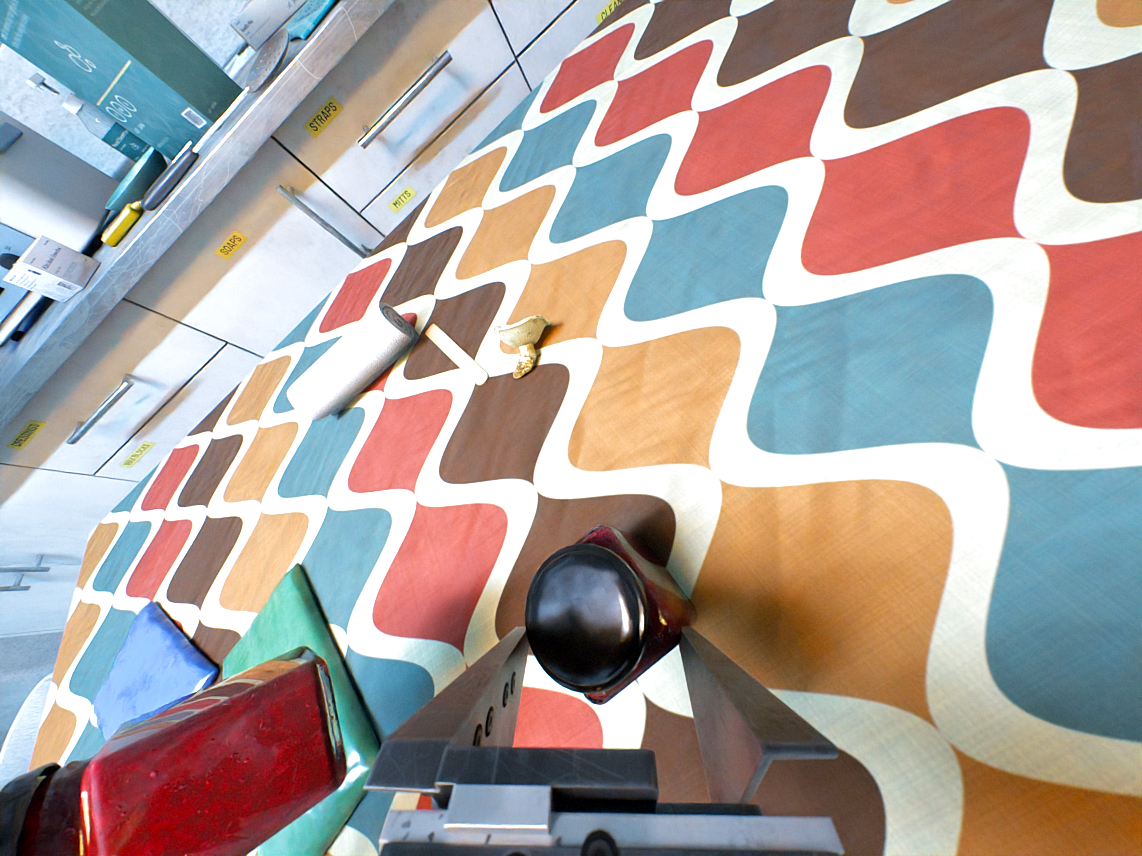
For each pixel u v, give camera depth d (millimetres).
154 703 412
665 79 434
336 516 418
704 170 359
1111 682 158
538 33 589
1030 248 224
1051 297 212
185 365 719
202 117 529
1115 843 145
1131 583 165
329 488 441
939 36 300
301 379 440
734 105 372
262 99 486
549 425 333
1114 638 162
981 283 229
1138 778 148
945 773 169
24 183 595
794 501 232
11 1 430
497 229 477
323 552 406
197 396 774
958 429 209
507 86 622
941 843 163
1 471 712
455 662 293
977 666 176
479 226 498
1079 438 187
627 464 288
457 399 398
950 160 262
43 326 637
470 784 80
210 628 447
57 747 504
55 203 619
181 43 500
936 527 199
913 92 292
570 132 482
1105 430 184
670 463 274
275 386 595
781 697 202
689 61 427
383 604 345
